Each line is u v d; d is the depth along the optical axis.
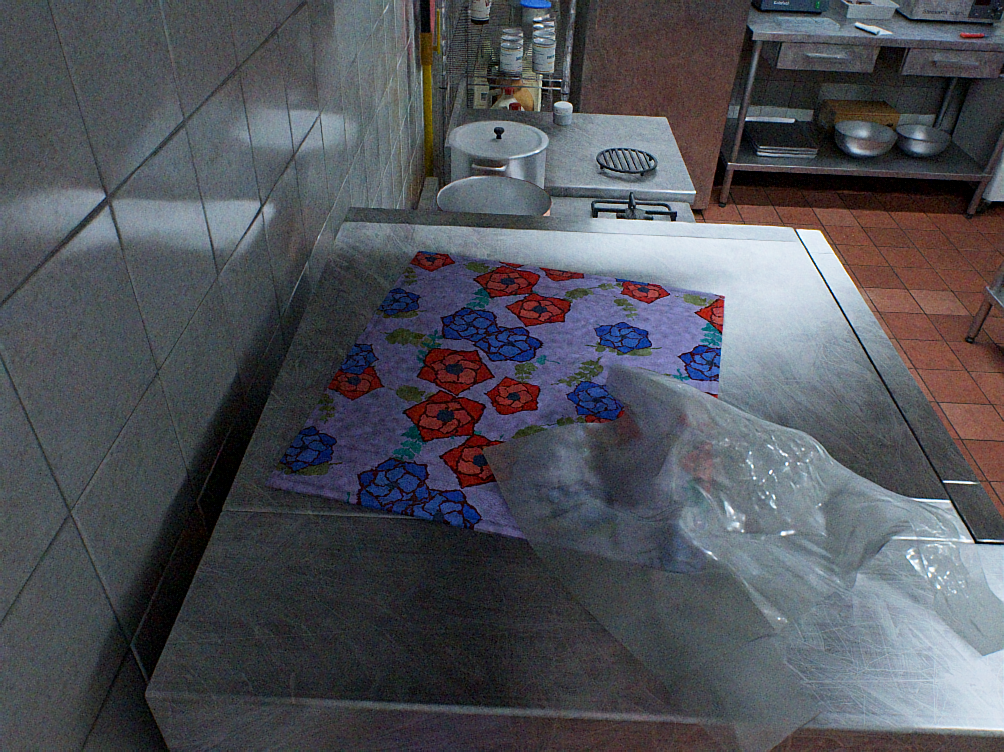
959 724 0.528
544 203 1.734
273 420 0.746
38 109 0.466
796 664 0.560
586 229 1.087
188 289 0.698
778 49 3.678
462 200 1.788
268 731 0.546
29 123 0.458
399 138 1.933
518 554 0.629
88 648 0.553
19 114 0.449
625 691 0.538
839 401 0.803
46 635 0.500
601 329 0.885
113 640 0.589
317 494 0.669
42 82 0.469
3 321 0.443
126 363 0.589
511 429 0.744
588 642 0.568
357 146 1.420
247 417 0.876
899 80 4.448
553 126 2.524
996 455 2.686
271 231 0.932
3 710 0.459
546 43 2.621
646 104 3.725
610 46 3.569
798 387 0.819
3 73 0.433
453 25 3.370
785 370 0.842
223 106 0.761
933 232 4.039
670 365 0.835
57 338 0.497
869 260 3.770
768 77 4.458
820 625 0.587
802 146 4.148
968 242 3.960
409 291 0.933
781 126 4.381
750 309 0.937
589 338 0.869
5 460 0.451
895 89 4.478
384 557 0.622
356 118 1.400
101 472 0.560
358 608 0.583
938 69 3.697
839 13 3.955
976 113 4.246
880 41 3.616
